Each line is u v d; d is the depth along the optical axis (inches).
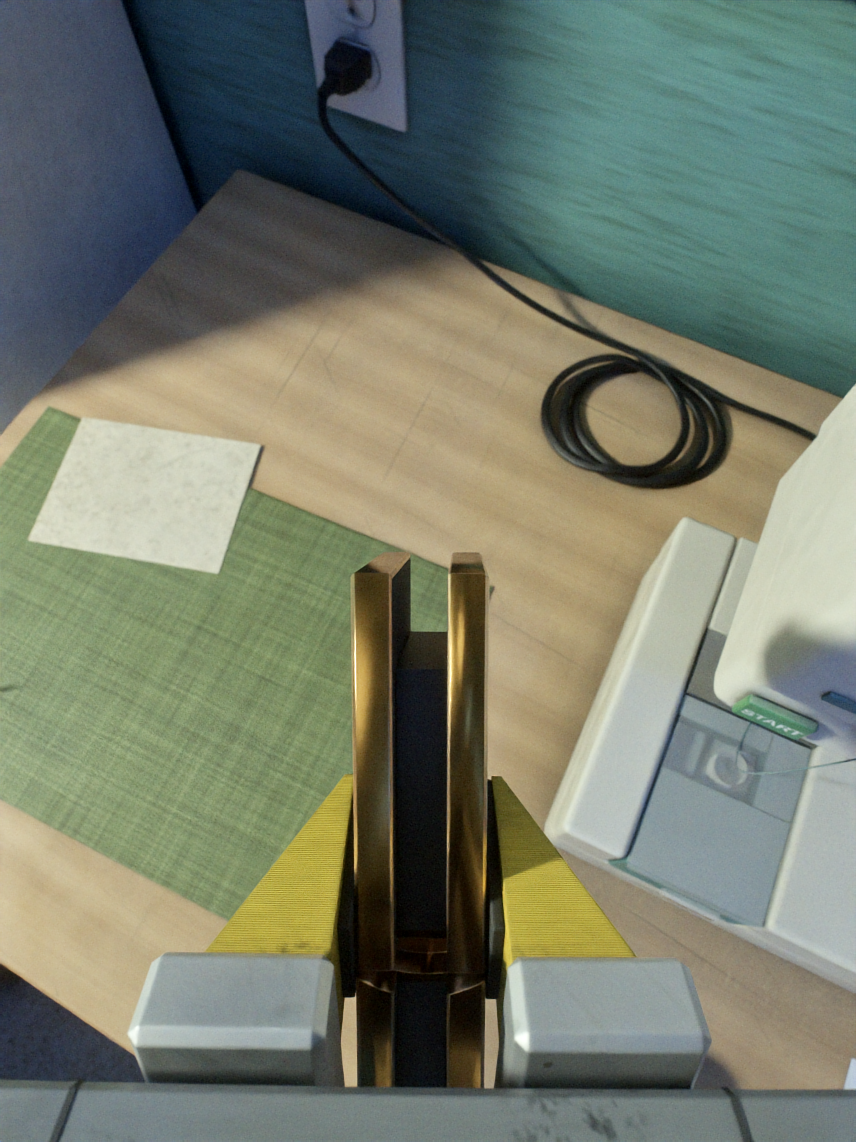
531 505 18.42
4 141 18.77
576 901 4.22
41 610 17.37
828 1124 2.99
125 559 17.87
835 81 14.13
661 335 20.52
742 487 18.56
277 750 16.01
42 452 19.13
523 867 4.44
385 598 4.15
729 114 15.60
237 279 21.51
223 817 15.47
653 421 19.38
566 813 12.46
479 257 22.58
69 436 19.31
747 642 8.35
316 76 19.58
